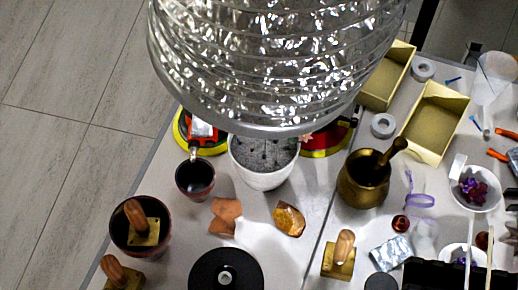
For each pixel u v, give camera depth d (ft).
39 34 7.286
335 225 3.606
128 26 7.340
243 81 1.740
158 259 3.513
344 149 3.831
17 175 6.458
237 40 1.606
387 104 3.835
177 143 3.850
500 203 3.669
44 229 6.189
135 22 7.367
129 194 3.695
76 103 6.856
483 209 3.593
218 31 1.614
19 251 6.086
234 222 3.609
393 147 3.313
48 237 6.151
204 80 1.854
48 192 6.371
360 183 3.434
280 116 1.879
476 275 2.740
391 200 3.677
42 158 6.548
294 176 3.748
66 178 6.443
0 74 7.030
